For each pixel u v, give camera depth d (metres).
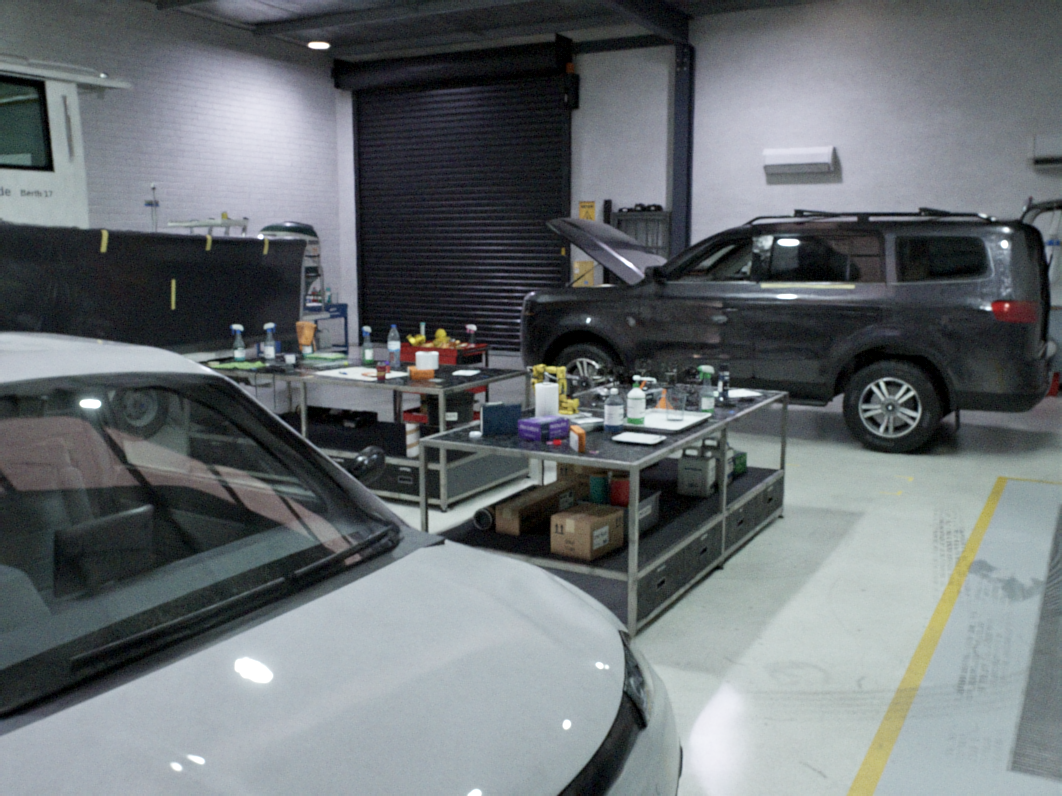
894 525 6.363
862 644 4.495
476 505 6.847
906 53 12.276
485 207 15.432
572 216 14.791
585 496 5.143
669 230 13.940
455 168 15.600
